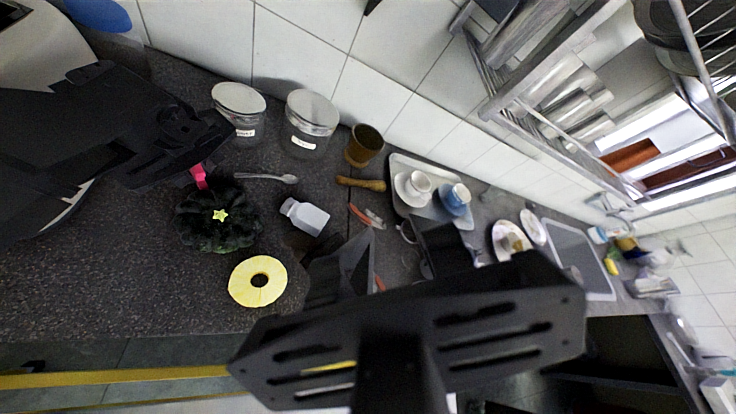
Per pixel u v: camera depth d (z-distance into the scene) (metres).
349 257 0.138
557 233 1.343
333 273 0.124
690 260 1.624
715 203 1.356
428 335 0.086
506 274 0.092
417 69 0.571
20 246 0.293
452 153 0.859
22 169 0.156
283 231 0.473
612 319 1.912
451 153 0.859
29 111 0.163
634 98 0.674
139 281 0.334
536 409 1.642
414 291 0.098
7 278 0.277
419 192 0.667
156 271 0.348
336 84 0.597
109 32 0.373
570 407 1.731
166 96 0.208
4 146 0.154
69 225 0.323
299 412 0.423
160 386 0.808
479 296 0.078
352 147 0.602
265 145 0.538
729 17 0.317
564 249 1.480
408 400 0.068
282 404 0.109
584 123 0.463
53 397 0.694
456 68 0.573
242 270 0.393
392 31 0.495
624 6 0.472
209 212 0.374
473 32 0.503
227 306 0.373
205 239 0.353
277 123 0.584
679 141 0.972
